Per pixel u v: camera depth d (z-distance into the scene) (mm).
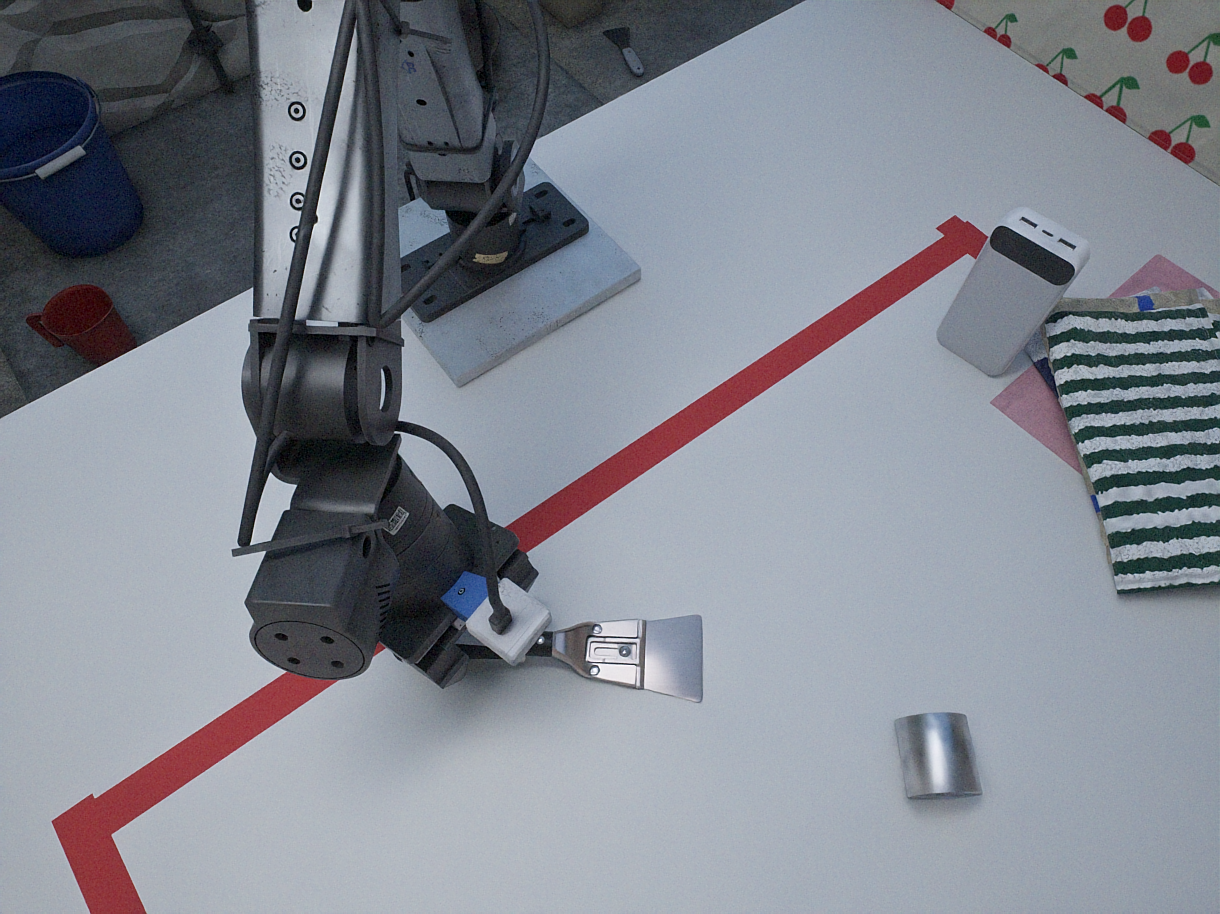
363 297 380
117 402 728
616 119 896
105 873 553
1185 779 578
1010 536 665
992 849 557
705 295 782
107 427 716
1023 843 559
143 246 1763
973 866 553
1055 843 559
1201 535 617
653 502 680
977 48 950
